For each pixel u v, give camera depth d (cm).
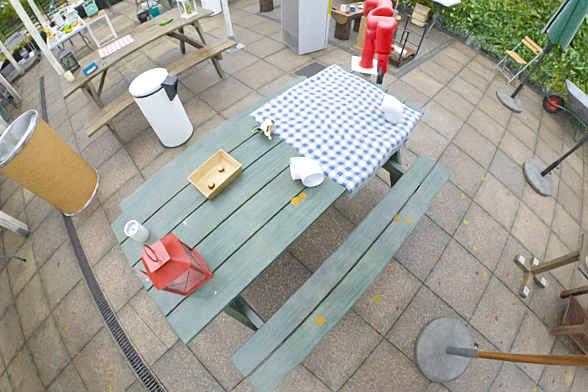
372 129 129.3
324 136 125.0
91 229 170.0
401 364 141.4
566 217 199.6
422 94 263.4
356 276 123.9
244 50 289.8
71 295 143.3
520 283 166.9
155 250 67.3
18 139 102.9
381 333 150.7
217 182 109.5
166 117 178.5
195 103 238.8
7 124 231.2
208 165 110.0
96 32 366.0
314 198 108.7
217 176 110.9
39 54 345.0
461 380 134.8
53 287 143.2
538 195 209.5
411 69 288.9
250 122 127.7
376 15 95.8
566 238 187.9
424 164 158.6
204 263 92.4
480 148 231.1
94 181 184.4
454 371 132.5
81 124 226.9
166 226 99.3
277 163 116.2
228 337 145.0
